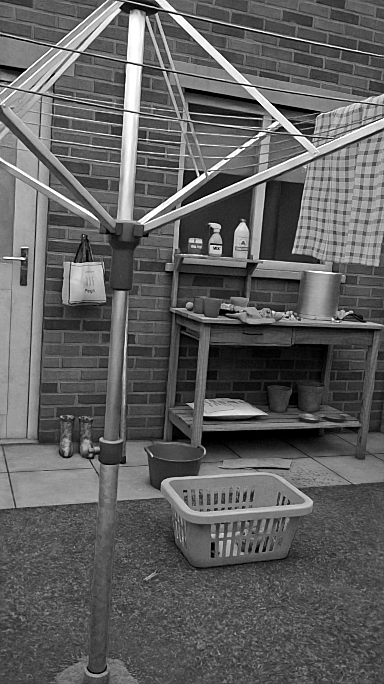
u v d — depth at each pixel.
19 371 3.664
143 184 3.652
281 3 3.769
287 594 2.238
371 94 4.082
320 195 1.863
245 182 1.378
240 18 3.696
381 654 1.934
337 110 1.759
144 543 2.540
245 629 2.007
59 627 1.943
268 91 3.827
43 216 3.552
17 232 3.536
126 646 1.876
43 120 3.470
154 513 2.836
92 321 3.677
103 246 3.628
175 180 3.715
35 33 3.320
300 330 3.569
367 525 2.887
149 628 1.974
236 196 5.472
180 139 3.686
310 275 3.724
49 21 3.335
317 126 1.869
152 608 2.085
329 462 3.754
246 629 2.009
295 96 3.894
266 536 2.531
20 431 3.723
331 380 4.331
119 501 2.939
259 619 2.070
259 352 4.098
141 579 2.262
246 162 4.057
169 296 3.819
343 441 4.221
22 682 1.690
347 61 3.984
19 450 3.536
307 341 3.597
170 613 2.065
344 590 2.296
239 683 1.753
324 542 2.677
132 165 1.495
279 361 4.162
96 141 3.520
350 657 1.908
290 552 2.561
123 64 3.504
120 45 3.482
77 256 3.533
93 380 3.736
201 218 5.392
